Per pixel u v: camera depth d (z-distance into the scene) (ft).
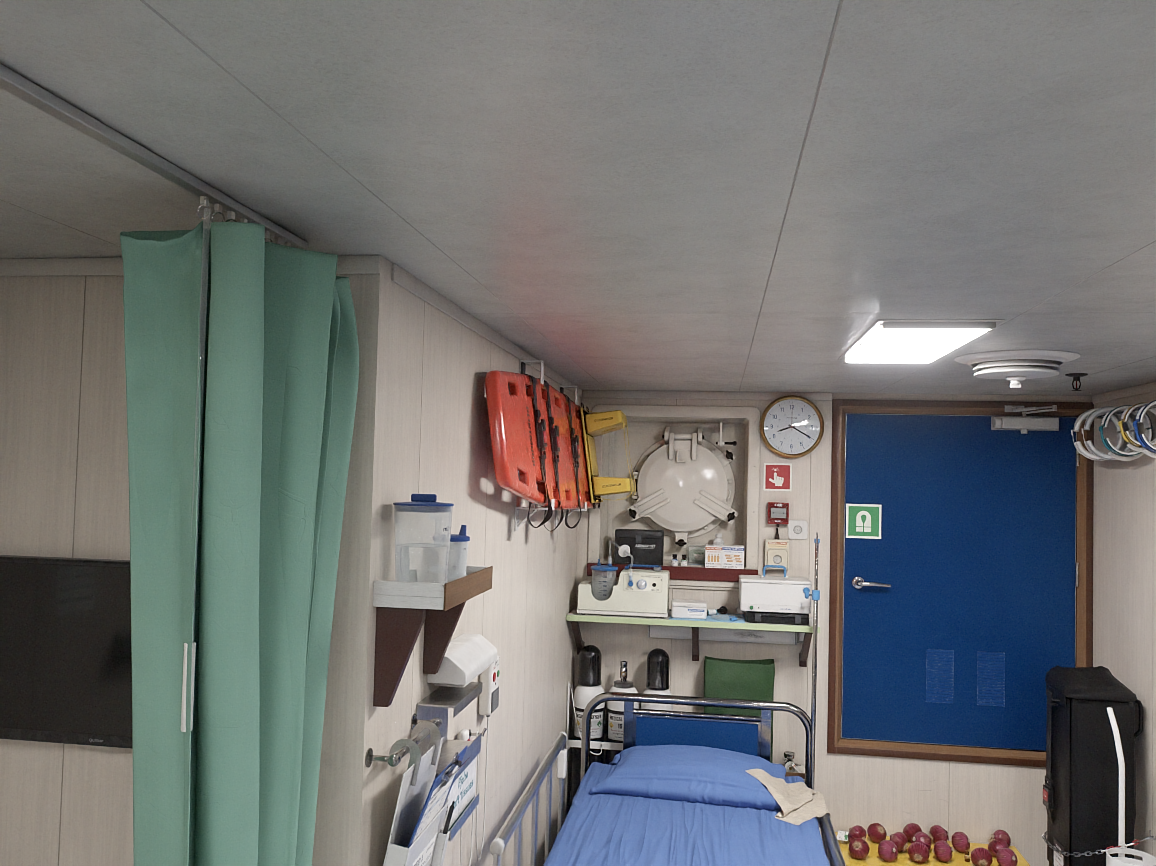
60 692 5.686
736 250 5.369
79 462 5.951
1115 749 11.074
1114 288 6.120
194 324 4.370
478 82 3.158
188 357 4.386
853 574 13.537
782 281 6.167
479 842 8.467
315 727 5.157
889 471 13.525
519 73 3.079
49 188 4.503
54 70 3.149
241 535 4.296
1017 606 13.191
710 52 2.893
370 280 5.716
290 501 4.742
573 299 6.980
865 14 2.634
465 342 7.668
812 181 4.105
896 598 13.435
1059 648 13.086
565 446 11.188
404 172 4.126
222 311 4.259
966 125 3.424
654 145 3.712
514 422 8.380
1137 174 3.907
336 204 4.649
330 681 5.645
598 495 13.015
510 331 8.612
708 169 3.982
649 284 6.371
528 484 8.686
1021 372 9.164
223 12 2.718
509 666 9.575
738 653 13.697
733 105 3.297
